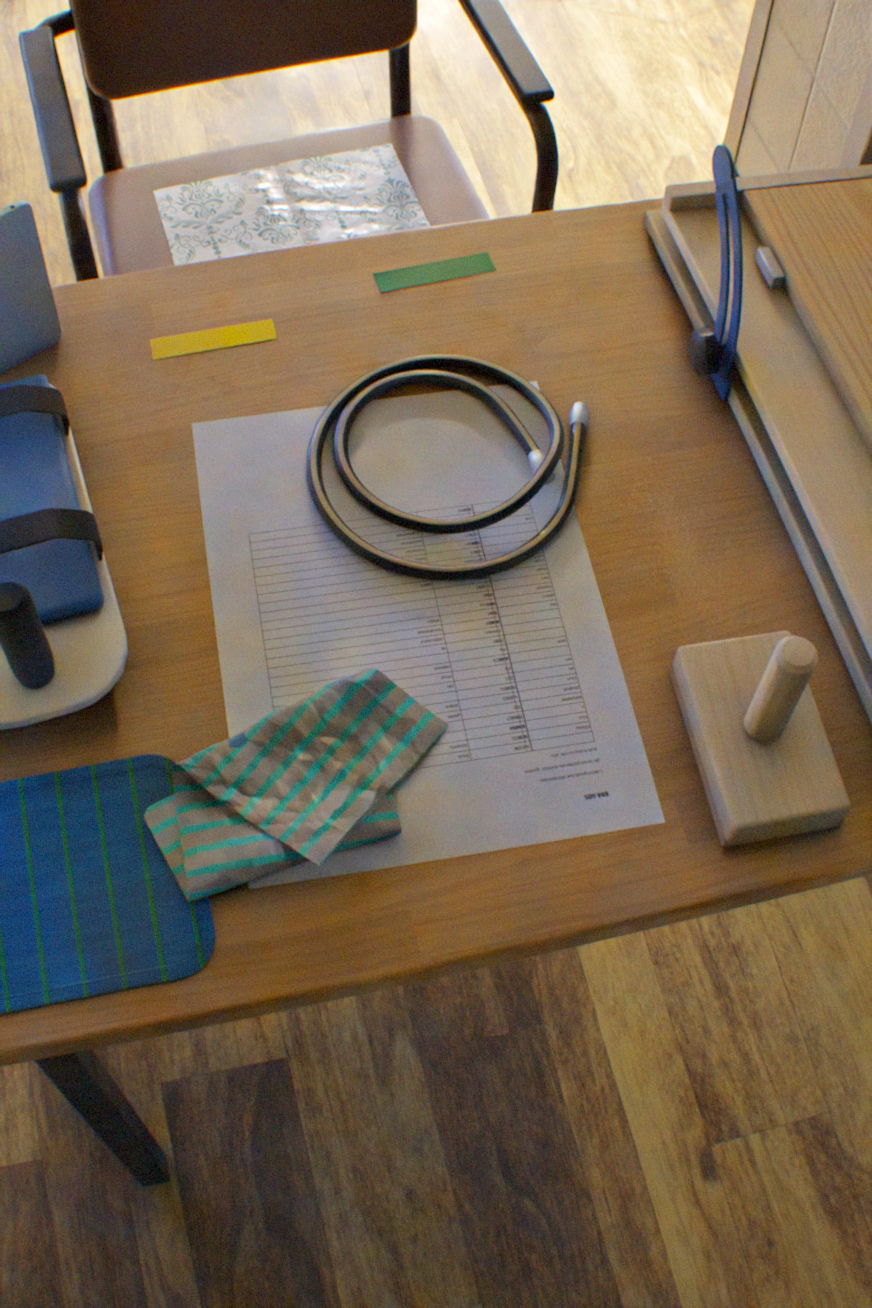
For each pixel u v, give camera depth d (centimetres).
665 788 102.5
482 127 251.9
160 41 160.9
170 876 97.4
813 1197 158.0
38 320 119.3
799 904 177.0
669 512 115.2
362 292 126.8
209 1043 165.5
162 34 160.3
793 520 112.8
